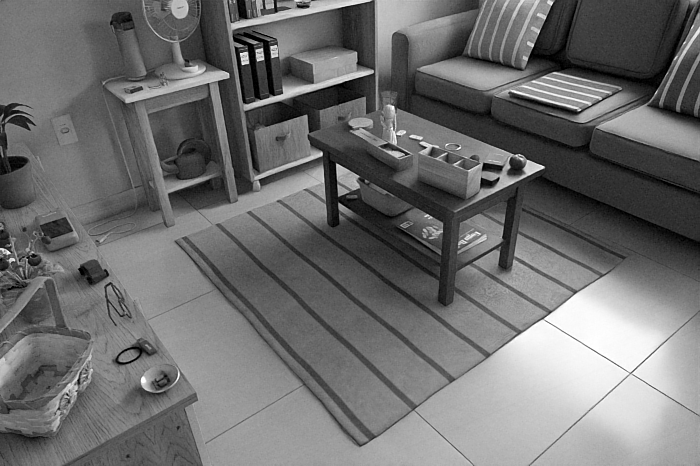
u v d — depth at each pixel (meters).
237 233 2.383
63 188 2.377
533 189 2.612
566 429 1.507
